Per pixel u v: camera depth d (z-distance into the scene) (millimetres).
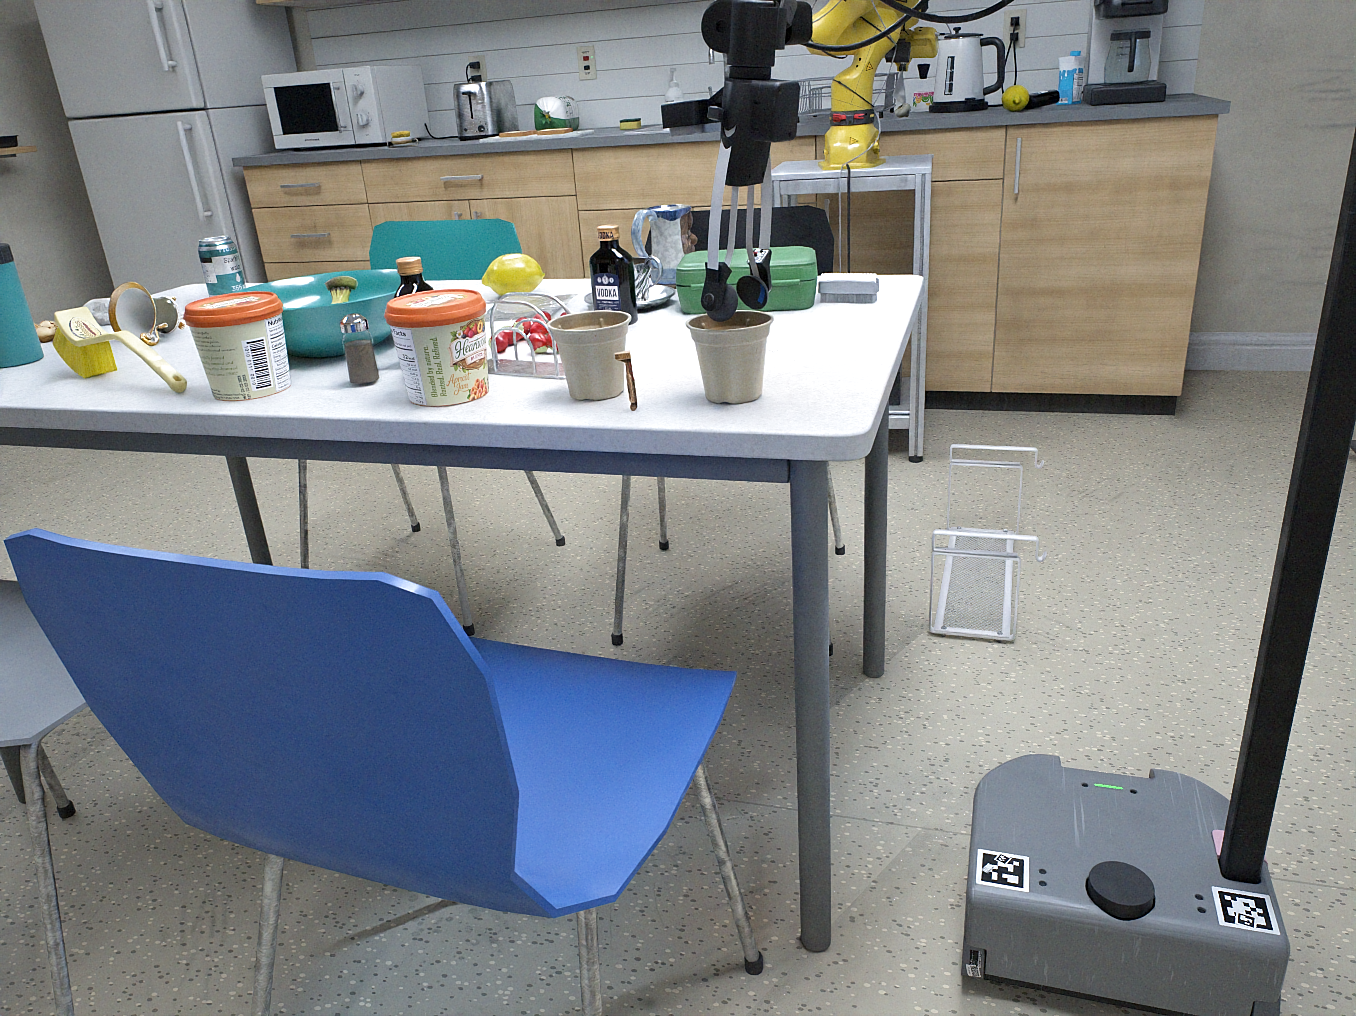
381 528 2707
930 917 1353
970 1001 1228
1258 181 3254
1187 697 1766
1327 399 940
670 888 1433
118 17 3472
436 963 1337
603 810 934
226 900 1470
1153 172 2806
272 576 628
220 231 3696
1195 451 2819
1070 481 2684
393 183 3494
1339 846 1419
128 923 1441
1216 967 1110
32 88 3913
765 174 1027
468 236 2299
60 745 1865
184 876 1522
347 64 3995
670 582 2304
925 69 3166
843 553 2372
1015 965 1196
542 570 2406
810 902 1278
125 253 3861
